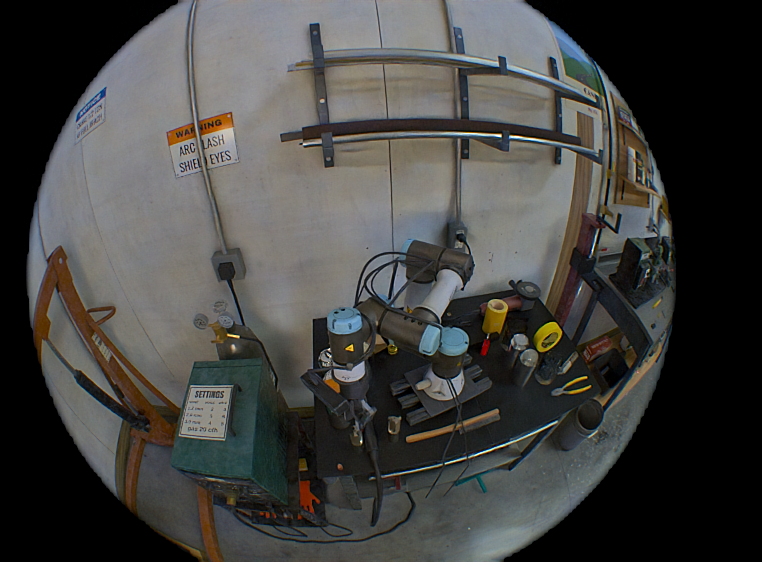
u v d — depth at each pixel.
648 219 1.177
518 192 1.050
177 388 1.511
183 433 0.687
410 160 0.960
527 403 0.784
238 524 1.084
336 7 0.635
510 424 0.737
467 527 0.999
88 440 0.914
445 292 0.615
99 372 1.369
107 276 1.057
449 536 0.975
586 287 1.403
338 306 1.265
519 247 1.194
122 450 1.288
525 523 0.868
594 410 1.180
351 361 0.559
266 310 1.242
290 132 0.825
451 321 1.149
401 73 0.790
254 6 0.589
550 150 0.950
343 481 0.863
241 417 0.751
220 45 0.660
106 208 0.891
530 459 1.261
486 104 0.853
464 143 0.913
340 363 0.564
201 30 0.602
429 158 0.959
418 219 1.083
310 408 1.679
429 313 0.570
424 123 0.802
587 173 1.007
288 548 0.979
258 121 0.837
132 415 1.085
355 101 0.836
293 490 0.849
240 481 0.612
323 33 0.692
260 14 0.615
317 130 0.791
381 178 0.987
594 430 1.028
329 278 1.186
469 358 0.948
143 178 0.866
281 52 0.715
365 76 0.790
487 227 1.126
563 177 1.018
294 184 0.969
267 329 1.300
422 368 0.933
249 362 0.928
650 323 0.817
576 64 0.683
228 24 0.615
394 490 1.134
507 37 0.683
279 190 0.974
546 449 1.278
